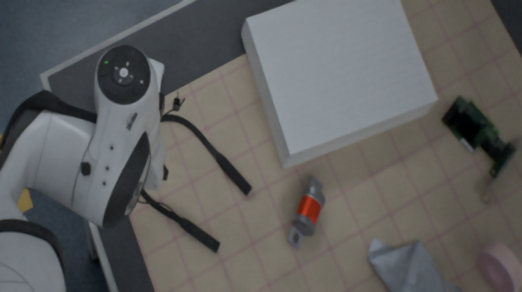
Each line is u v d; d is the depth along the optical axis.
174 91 1.409
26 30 2.410
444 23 1.449
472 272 1.302
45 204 2.233
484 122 1.383
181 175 1.358
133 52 0.987
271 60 1.376
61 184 0.986
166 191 1.349
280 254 1.313
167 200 1.344
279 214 1.335
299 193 1.347
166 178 1.240
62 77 1.420
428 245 1.317
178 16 1.459
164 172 1.230
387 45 1.385
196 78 1.418
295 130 1.332
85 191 0.975
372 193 1.346
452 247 1.316
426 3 1.463
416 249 1.291
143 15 2.424
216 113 1.395
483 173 1.357
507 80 1.412
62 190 0.989
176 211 1.338
